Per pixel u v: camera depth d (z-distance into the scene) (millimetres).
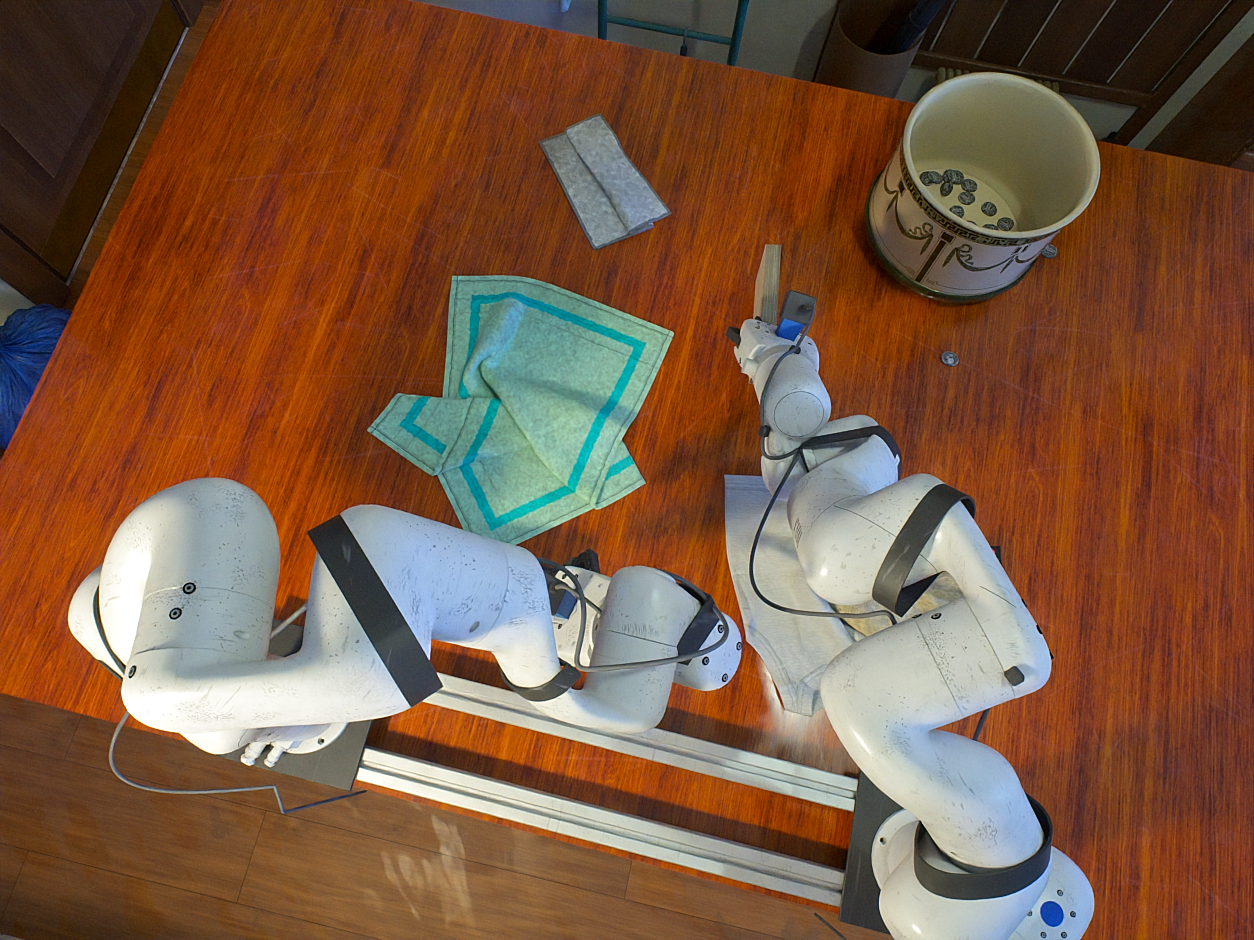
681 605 744
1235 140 1904
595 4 2267
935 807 643
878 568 708
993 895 686
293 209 1373
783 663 1165
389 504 1229
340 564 564
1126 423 1277
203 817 1889
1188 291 1345
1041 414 1280
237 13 1490
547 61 1466
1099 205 1391
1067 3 1949
